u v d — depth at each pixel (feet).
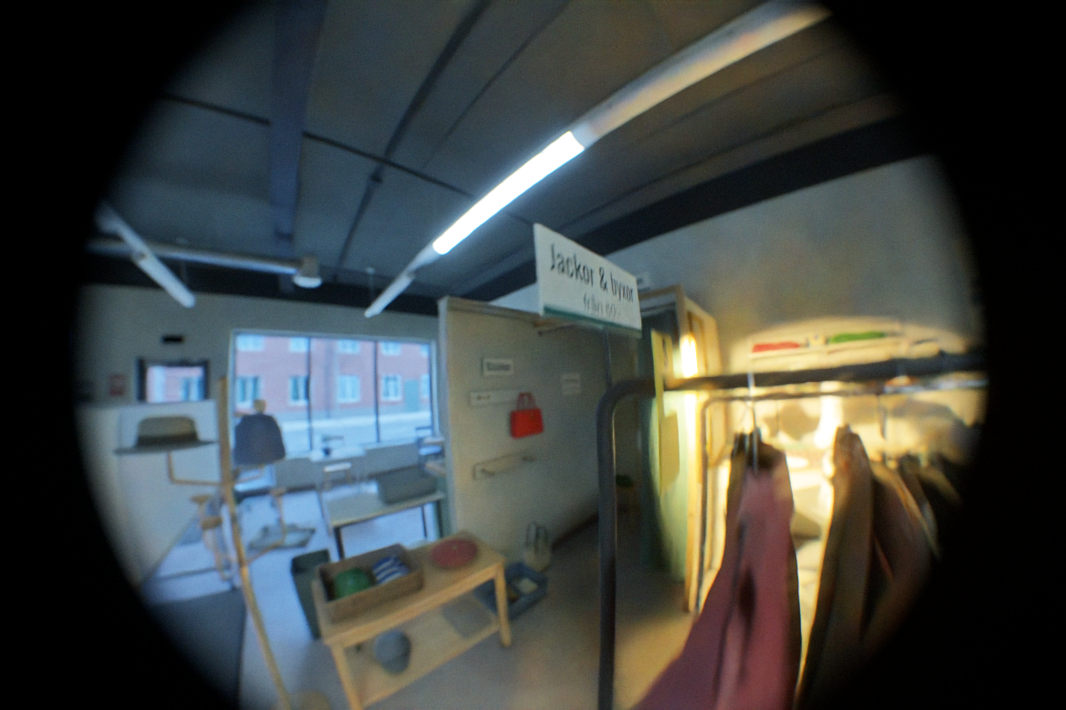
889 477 0.499
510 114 5.456
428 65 4.042
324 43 3.150
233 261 6.940
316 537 7.636
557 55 4.057
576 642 4.125
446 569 4.007
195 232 7.045
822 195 5.342
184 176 4.748
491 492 6.288
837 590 0.745
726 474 5.532
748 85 4.198
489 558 4.349
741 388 0.802
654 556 5.355
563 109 5.363
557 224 10.578
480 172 7.388
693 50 2.462
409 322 17.168
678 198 8.417
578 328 9.466
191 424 2.155
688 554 4.581
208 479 4.261
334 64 3.583
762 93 4.299
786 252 6.182
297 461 11.802
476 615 4.393
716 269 7.655
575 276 1.101
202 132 3.870
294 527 7.896
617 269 1.394
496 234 11.099
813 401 5.727
